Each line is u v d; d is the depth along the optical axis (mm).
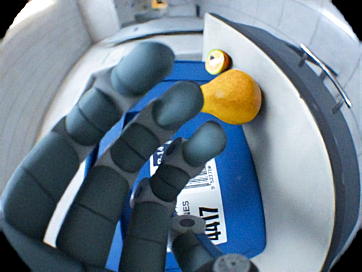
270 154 133
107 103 55
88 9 1195
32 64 634
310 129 69
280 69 93
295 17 345
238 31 141
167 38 1644
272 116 123
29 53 486
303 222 60
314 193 58
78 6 970
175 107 68
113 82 53
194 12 2494
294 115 87
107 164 69
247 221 129
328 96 95
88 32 1741
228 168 166
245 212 135
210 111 146
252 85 113
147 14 2433
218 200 141
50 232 443
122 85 53
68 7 730
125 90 55
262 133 148
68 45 1293
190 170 86
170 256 105
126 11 3726
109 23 1759
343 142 60
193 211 134
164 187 79
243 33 137
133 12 4733
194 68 279
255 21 843
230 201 144
